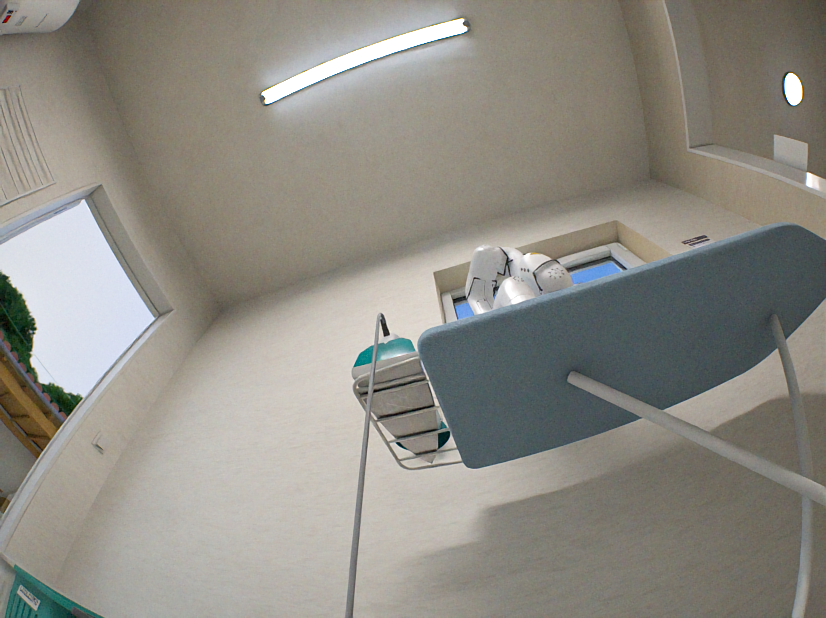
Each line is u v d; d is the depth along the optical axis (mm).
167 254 1945
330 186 1950
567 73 1571
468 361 526
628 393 578
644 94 1547
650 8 1096
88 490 1001
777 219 930
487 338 503
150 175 1839
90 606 568
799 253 408
